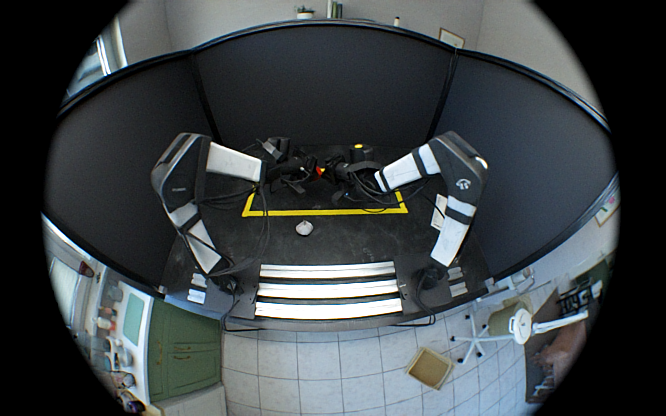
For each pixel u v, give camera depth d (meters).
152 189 0.427
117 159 0.238
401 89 0.716
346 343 1.014
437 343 0.935
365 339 1.030
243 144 0.958
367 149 0.420
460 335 0.936
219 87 0.634
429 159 0.257
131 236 0.312
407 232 0.623
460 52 0.431
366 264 0.503
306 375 0.835
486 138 0.492
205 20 0.498
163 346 0.374
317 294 0.442
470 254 0.546
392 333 1.048
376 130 0.935
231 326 1.025
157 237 0.448
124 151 0.263
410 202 0.724
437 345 0.923
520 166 0.341
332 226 0.639
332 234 0.617
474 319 0.998
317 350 0.975
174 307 0.567
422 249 0.574
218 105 0.717
